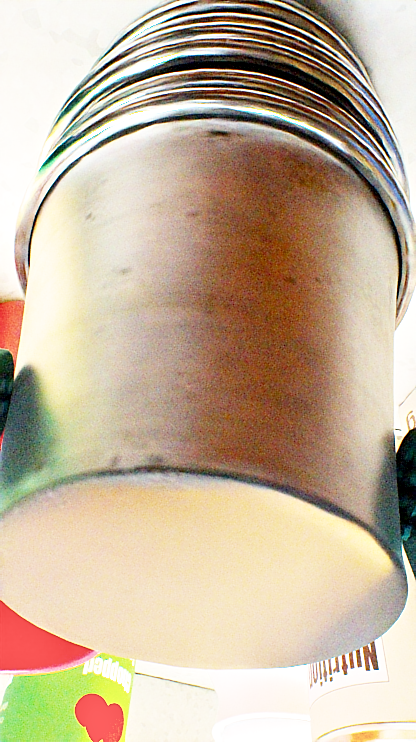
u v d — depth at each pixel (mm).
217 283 88
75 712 349
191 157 105
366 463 82
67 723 345
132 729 464
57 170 119
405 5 150
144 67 124
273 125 111
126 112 111
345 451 79
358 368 90
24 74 168
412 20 152
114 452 73
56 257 107
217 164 103
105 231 100
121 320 86
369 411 88
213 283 88
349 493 76
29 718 348
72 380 84
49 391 86
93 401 79
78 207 110
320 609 90
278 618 93
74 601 95
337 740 198
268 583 86
